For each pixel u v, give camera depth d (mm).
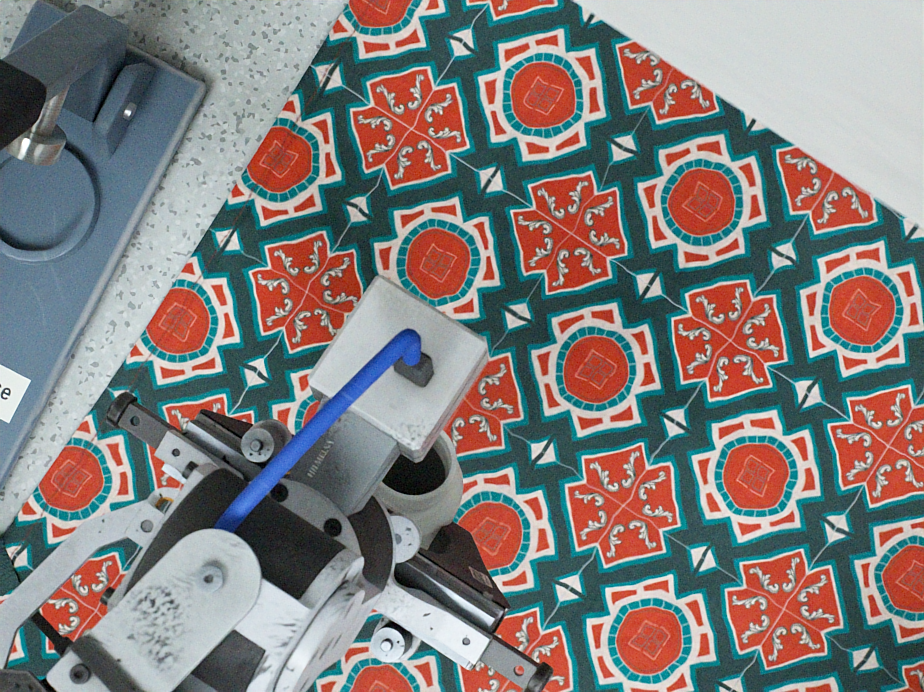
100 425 989
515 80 993
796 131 473
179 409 989
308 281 991
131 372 990
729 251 991
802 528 987
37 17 982
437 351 664
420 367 644
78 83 943
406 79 993
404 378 662
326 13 995
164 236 993
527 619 986
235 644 601
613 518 987
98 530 658
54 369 978
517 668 986
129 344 991
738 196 992
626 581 987
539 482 988
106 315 992
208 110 994
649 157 992
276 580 602
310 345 990
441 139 992
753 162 992
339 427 665
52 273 979
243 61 995
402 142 992
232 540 595
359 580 663
